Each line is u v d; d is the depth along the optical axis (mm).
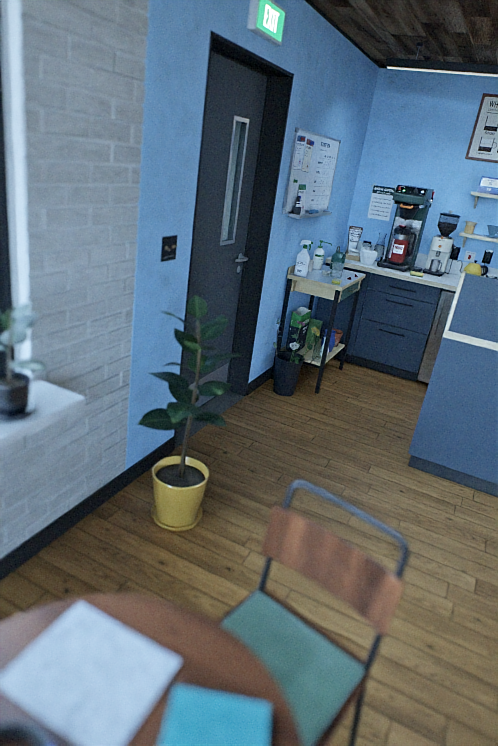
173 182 2343
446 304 4318
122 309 2293
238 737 896
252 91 3040
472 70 3472
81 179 1851
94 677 977
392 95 4585
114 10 1764
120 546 2321
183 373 3278
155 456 2909
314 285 3988
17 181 1658
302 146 3495
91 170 1884
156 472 2503
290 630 1468
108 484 2559
